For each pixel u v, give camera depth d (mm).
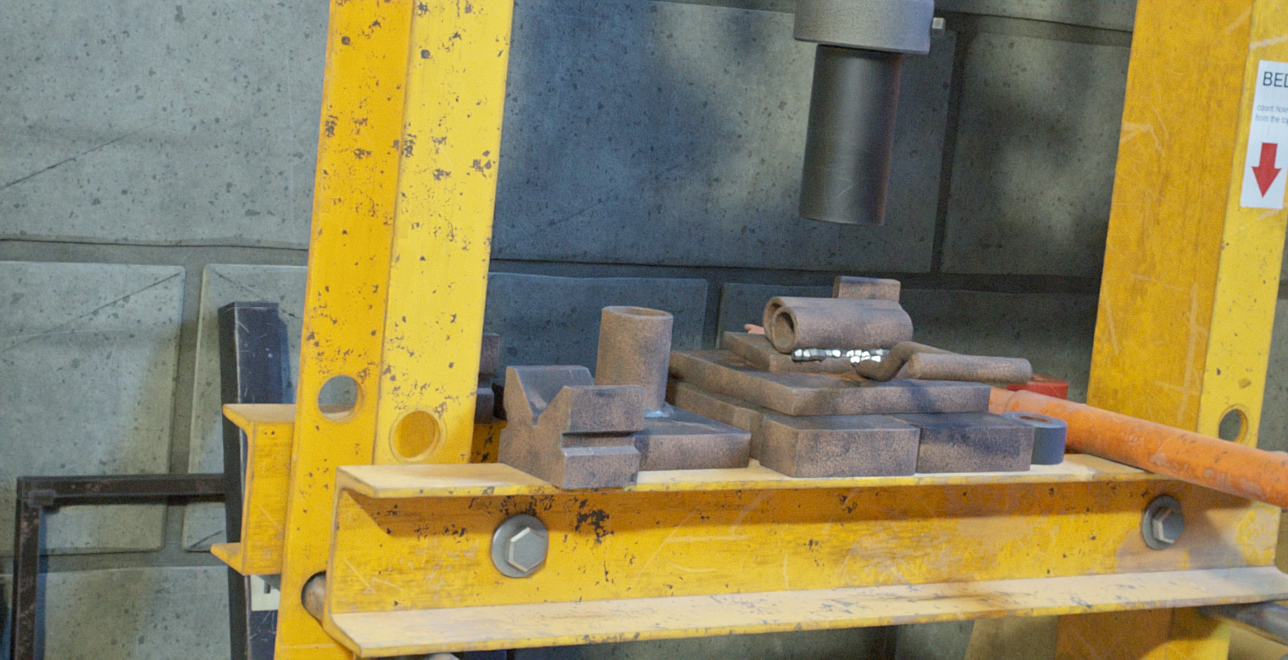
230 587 1522
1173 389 1251
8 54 1459
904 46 1111
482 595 1021
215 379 1563
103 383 1524
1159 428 1155
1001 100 1866
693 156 1726
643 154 1704
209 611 1587
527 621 1014
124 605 1555
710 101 1726
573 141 1673
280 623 1073
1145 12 1275
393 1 1048
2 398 1491
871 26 1104
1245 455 1107
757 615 1067
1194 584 1219
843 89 1121
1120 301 1287
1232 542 1253
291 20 1550
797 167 1775
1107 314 1295
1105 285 1297
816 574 1113
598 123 1681
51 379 1505
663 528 1064
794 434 1055
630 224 1708
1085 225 1932
